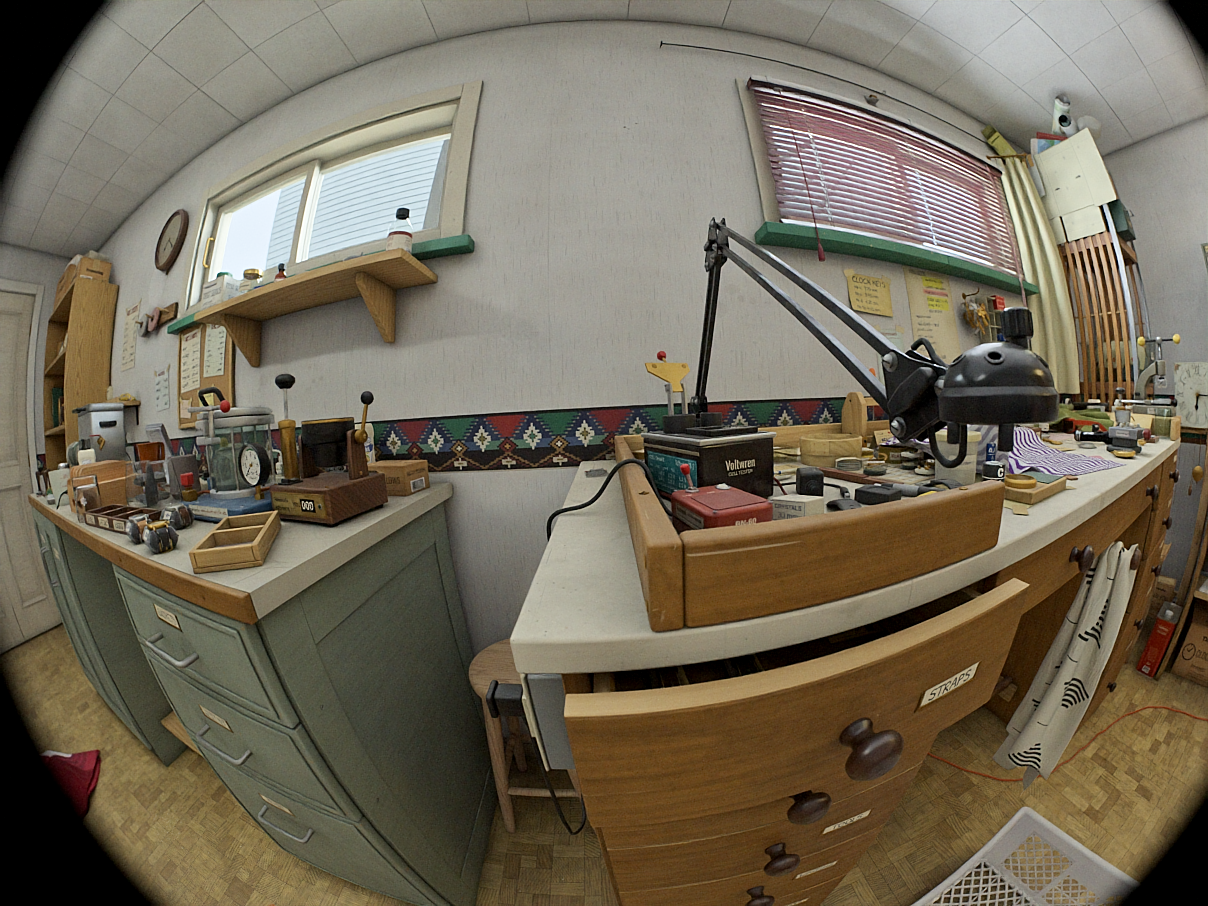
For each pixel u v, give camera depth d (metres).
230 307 0.562
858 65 0.821
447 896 0.280
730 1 0.657
